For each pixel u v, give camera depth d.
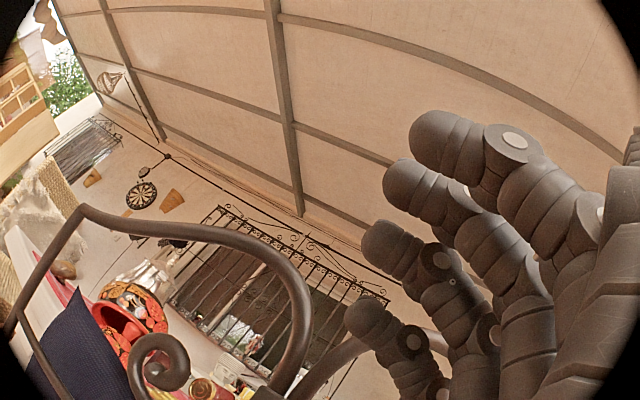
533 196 0.062
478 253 0.090
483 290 2.588
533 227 0.062
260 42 1.781
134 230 0.195
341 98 1.823
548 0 0.715
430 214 0.105
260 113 2.324
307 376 0.141
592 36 0.681
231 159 3.329
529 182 0.063
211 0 1.653
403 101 1.582
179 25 2.013
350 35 1.370
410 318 2.640
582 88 0.875
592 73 0.791
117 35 2.573
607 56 0.684
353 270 2.981
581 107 0.937
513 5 0.836
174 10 1.820
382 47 1.383
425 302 0.108
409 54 1.331
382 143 1.934
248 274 3.053
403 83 1.489
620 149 0.893
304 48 1.651
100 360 0.167
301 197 3.063
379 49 1.402
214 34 1.920
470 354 0.088
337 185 2.623
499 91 1.187
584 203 0.052
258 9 1.560
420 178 0.106
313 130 2.169
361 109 1.806
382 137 1.893
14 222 0.723
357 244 3.172
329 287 3.008
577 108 0.956
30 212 0.794
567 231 0.053
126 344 0.328
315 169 2.619
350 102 1.809
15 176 2.888
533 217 0.062
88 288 2.482
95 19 2.593
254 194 3.558
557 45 0.830
